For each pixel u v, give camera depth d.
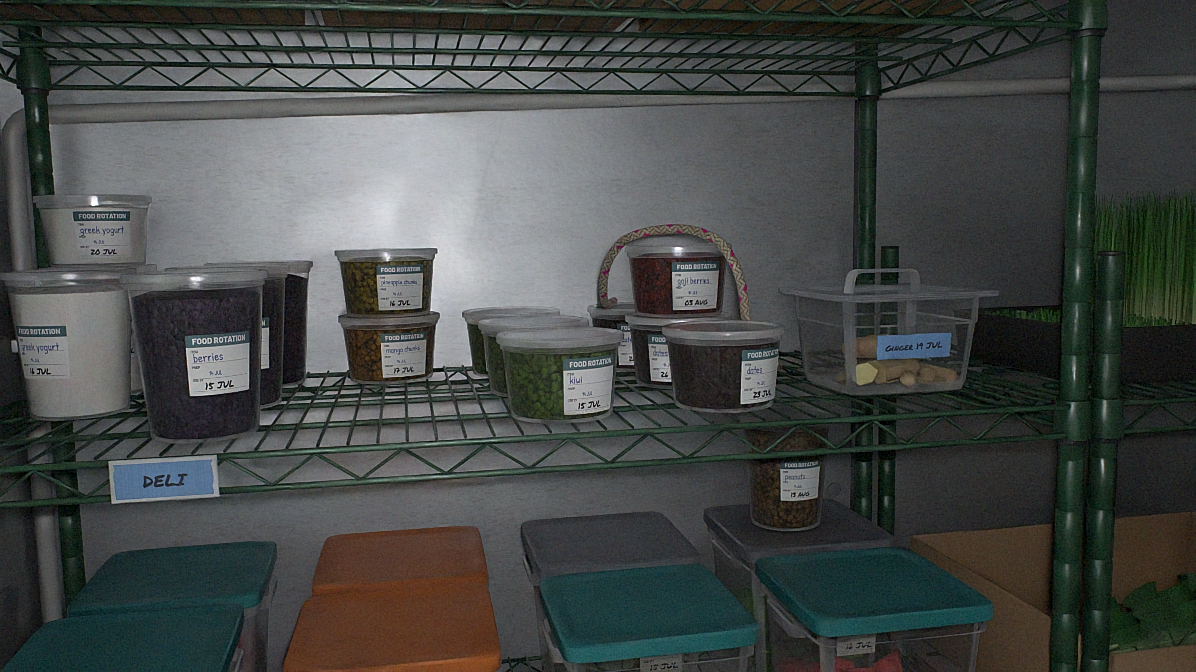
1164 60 1.455
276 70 1.177
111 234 1.036
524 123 1.282
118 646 0.904
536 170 1.292
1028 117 1.422
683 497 1.381
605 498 1.358
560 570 1.087
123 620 0.965
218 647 0.892
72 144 1.180
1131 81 1.418
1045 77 1.420
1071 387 0.925
